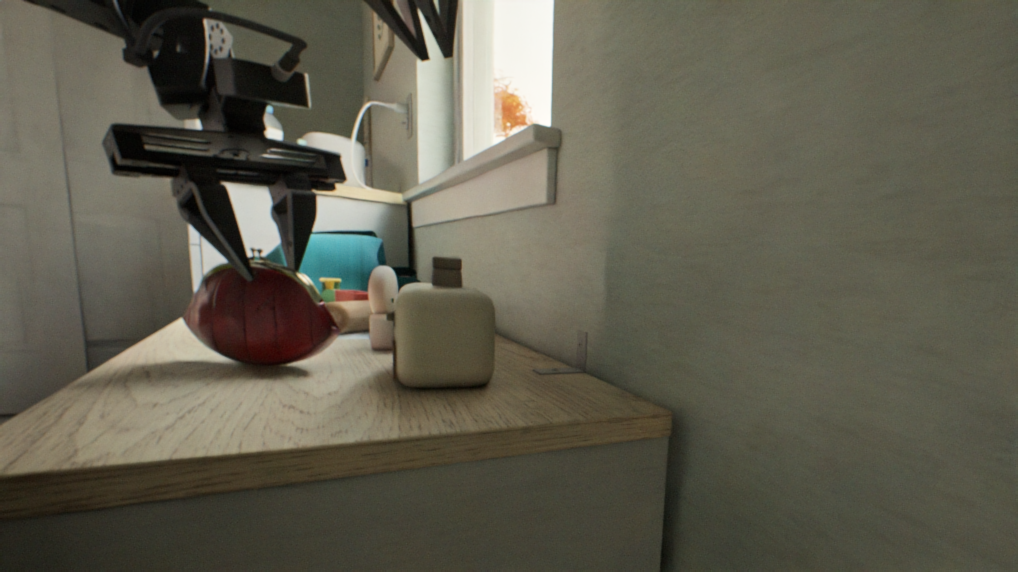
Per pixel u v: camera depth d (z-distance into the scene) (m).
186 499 0.281
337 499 0.321
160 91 0.447
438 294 0.443
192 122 1.271
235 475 0.288
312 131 2.449
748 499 0.401
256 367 0.488
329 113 2.473
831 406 0.334
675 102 0.461
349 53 2.479
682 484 0.472
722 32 0.407
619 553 0.447
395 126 1.777
